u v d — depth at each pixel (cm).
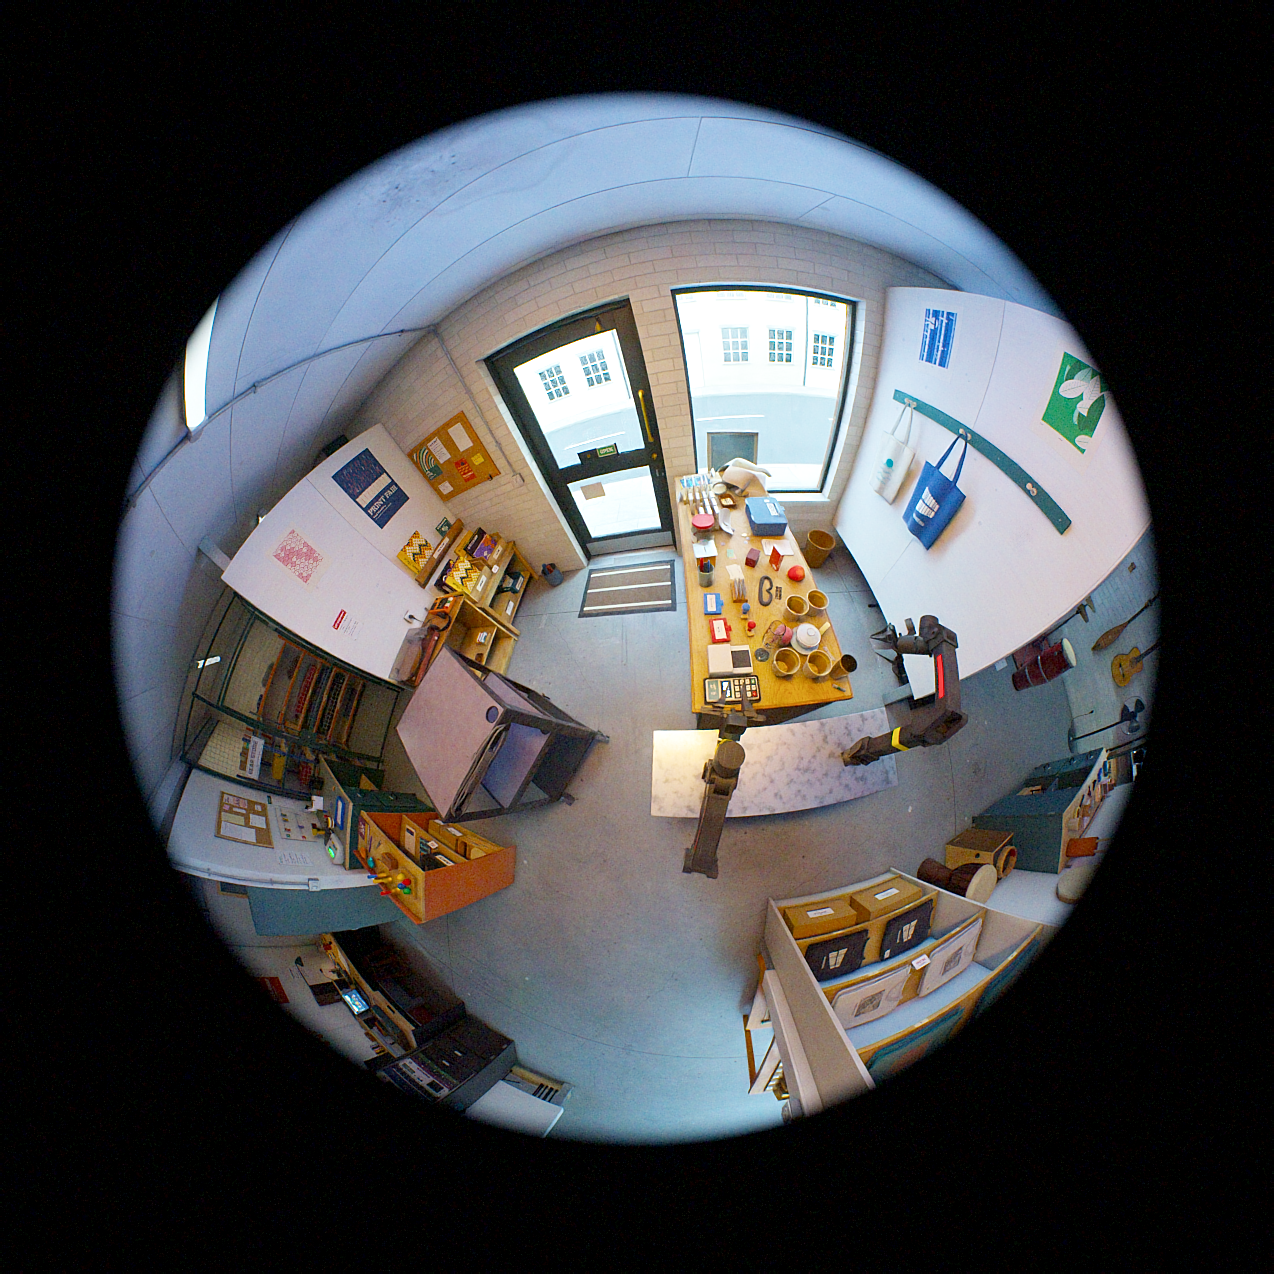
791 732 68.4
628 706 172.0
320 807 71.8
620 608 221.1
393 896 44.0
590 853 119.6
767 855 96.6
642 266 47.3
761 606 91.9
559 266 44.6
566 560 254.3
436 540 178.7
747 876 92.2
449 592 180.9
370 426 98.6
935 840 51.4
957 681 25.7
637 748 154.3
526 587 273.0
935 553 72.1
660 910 90.1
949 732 23.6
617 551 262.0
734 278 47.1
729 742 45.3
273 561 46.5
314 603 76.8
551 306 65.3
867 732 59.0
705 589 102.8
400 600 144.9
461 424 121.0
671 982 53.0
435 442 128.4
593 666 196.5
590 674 193.2
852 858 75.5
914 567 89.9
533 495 183.1
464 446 136.5
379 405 87.5
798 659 69.7
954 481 45.7
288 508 50.5
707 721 110.4
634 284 56.8
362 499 103.9
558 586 258.9
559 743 148.8
